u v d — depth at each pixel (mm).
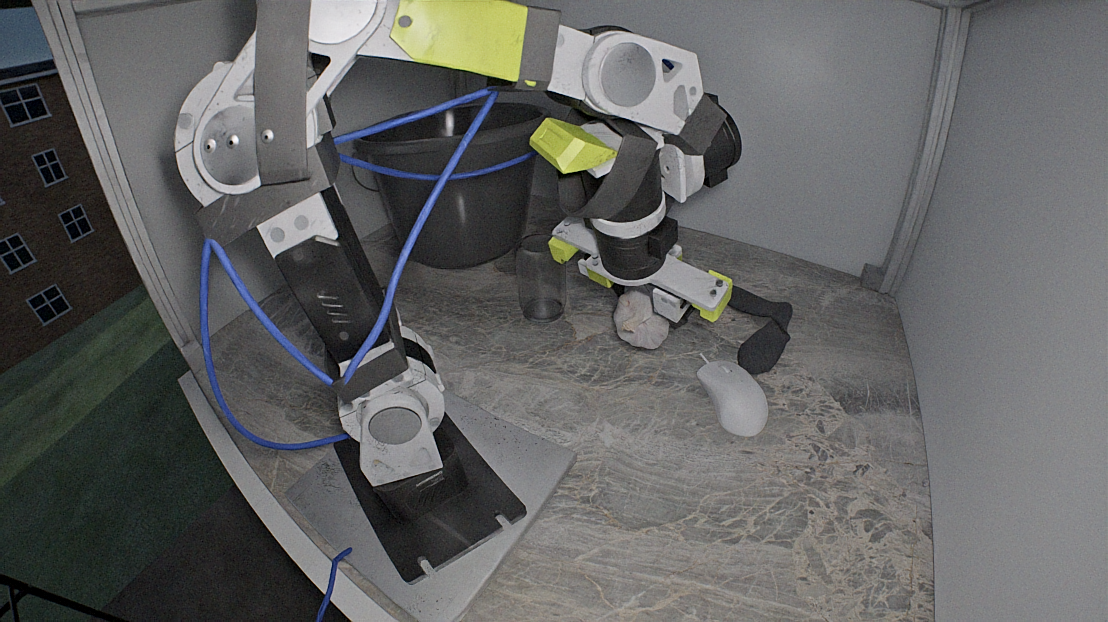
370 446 252
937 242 468
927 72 437
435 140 511
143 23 276
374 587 266
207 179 129
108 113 281
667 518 338
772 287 657
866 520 301
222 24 381
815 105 585
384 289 277
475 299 628
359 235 806
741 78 630
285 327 560
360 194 776
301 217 173
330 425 414
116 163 297
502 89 207
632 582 287
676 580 285
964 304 354
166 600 590
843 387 459
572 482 375
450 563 284
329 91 193
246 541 830
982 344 294
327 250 184
